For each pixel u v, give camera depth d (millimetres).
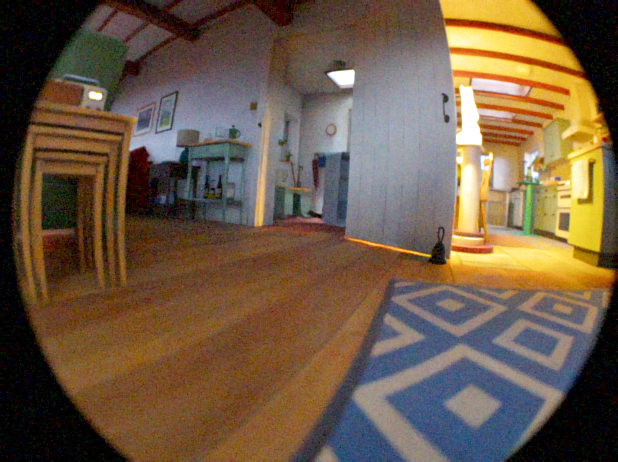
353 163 2152
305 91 5020
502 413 255
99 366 299
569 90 2465
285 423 293
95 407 207
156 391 299
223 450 222
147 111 3535
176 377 350
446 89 1438
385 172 1885
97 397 228
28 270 368
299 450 238
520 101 3476
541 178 4556
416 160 1667
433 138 1552
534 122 4327
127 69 3516
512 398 281
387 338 556
